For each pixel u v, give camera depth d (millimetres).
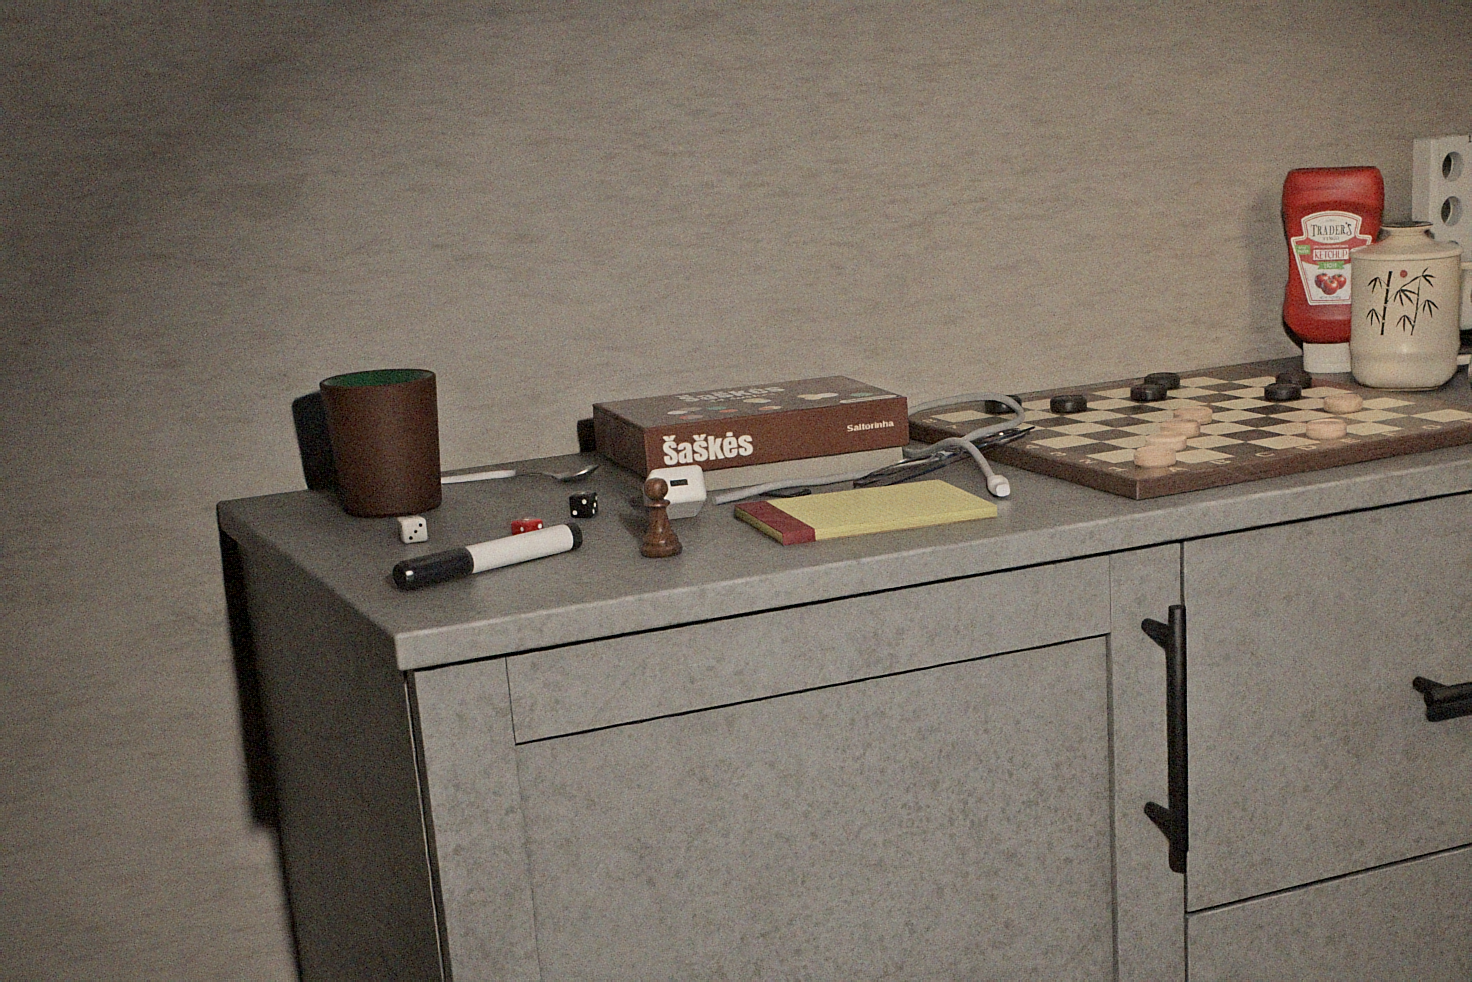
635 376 1884
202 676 1796
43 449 1698
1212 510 1588
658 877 1501
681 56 1827
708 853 1512
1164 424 1733
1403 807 1756
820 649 1498
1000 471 1719
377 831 1544
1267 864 1713
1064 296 2038
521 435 1855
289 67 1700
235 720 1817
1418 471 1658
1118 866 1652
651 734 1470
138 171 1674
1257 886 1714
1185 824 1614
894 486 1646
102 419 1710
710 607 1442
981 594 1540
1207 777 1665
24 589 1719
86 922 1809
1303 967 1756
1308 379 1903
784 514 1574
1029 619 1562
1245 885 1709
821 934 1568
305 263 1744
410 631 1363
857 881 1568
